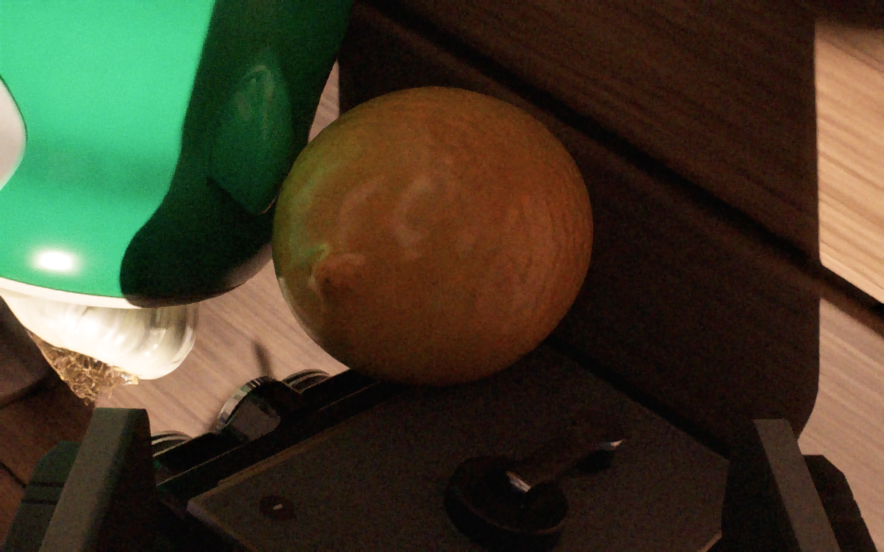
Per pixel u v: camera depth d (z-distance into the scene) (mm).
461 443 264
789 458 180
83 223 266
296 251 254
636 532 256
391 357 256
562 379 297
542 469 249
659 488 271
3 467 465
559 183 264
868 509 285
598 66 299
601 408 292
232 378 384
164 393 401
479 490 242
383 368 260
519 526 237
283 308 367
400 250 245
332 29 289
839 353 281
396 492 244
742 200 286
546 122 310
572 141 307
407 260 245
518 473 245
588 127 312
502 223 250
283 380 302
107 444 178
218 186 278
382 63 331
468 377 268
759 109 280
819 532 165
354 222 247
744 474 186
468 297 249
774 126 279
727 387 298
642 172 301
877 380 278
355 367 264
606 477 269
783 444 183
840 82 268
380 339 252
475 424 271
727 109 284
